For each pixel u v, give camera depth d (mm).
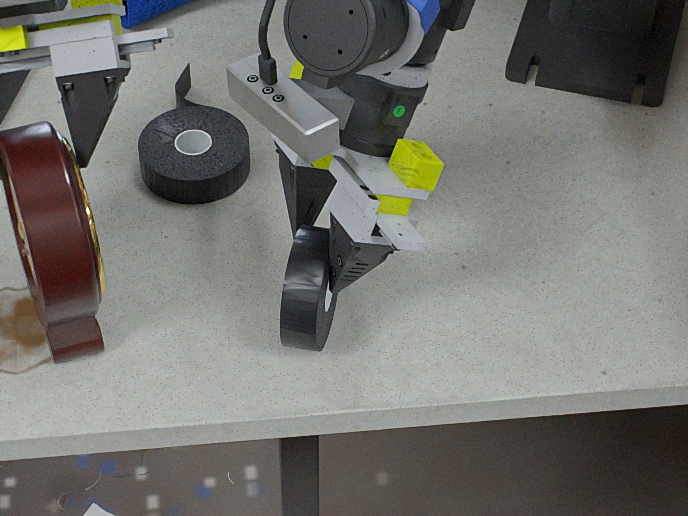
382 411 1145
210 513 1990
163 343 1181
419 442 2064
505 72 1377
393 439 2067
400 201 1075
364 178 1070
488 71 1385
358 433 2073
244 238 1252
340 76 998
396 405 1145
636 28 1384
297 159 1146
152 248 1245
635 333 1190
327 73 1000
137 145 1321
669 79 1379
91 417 1136
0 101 1341
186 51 1401
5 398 1147
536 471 2035
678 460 2047
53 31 1093
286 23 1006
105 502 2000
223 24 1425
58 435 1127
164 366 1167
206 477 2026
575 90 1364
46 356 1173
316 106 1040
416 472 2033
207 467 2036
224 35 1415
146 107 1352
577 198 1283
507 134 1332
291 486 1372
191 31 1419
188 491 2012
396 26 1008
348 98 1079
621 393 1159
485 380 1160
